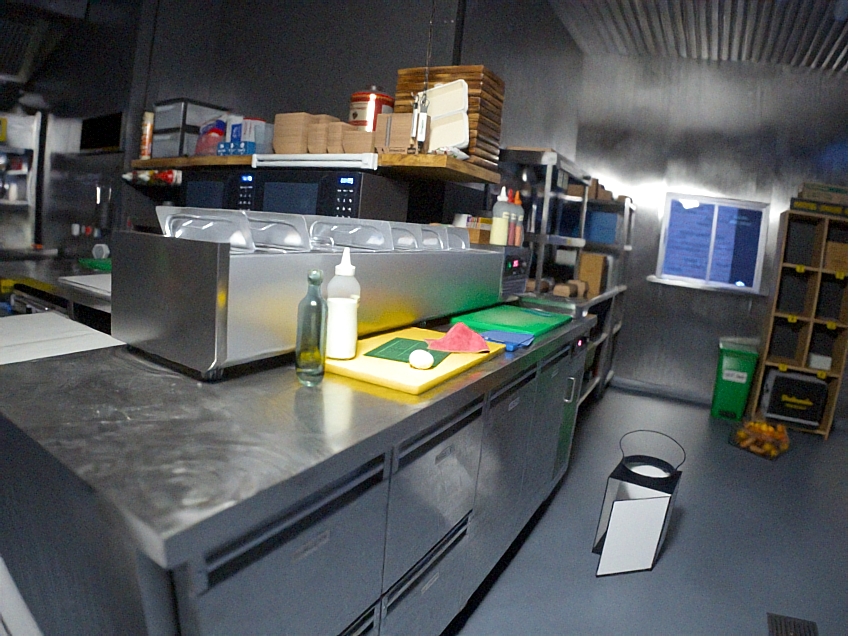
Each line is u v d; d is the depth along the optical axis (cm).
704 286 405.2
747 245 676.6
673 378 445.9
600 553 205.7
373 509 93.1
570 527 227.4
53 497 64.7
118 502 54.7
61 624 73.0
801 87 369.2
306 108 290.5
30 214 340.3
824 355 367.6
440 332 163.4
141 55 275.8
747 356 381.3
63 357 102.7
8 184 358.3
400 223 167.3
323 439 81.4
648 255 445.8
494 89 227.2
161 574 58.2
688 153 420.1
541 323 198.2
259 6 301.2
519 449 172.3
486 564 163.5
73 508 61.5
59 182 325.4
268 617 70.0
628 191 447.6
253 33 305.1
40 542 70.8
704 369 432.7
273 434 80.8
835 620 156.9
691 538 219.8
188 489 60.6
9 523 78.1
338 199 205.1
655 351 451.1
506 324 188.7
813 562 196.5
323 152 225.0
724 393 393.4
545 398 191.6
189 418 82.1
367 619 98.4
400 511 102.8
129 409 81.7
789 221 387.0
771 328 370.2
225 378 104.5
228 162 245.9
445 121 213.3
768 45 344.4
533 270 394.2
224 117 276.6
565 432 240.6
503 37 289.4
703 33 352.3
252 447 75.2
